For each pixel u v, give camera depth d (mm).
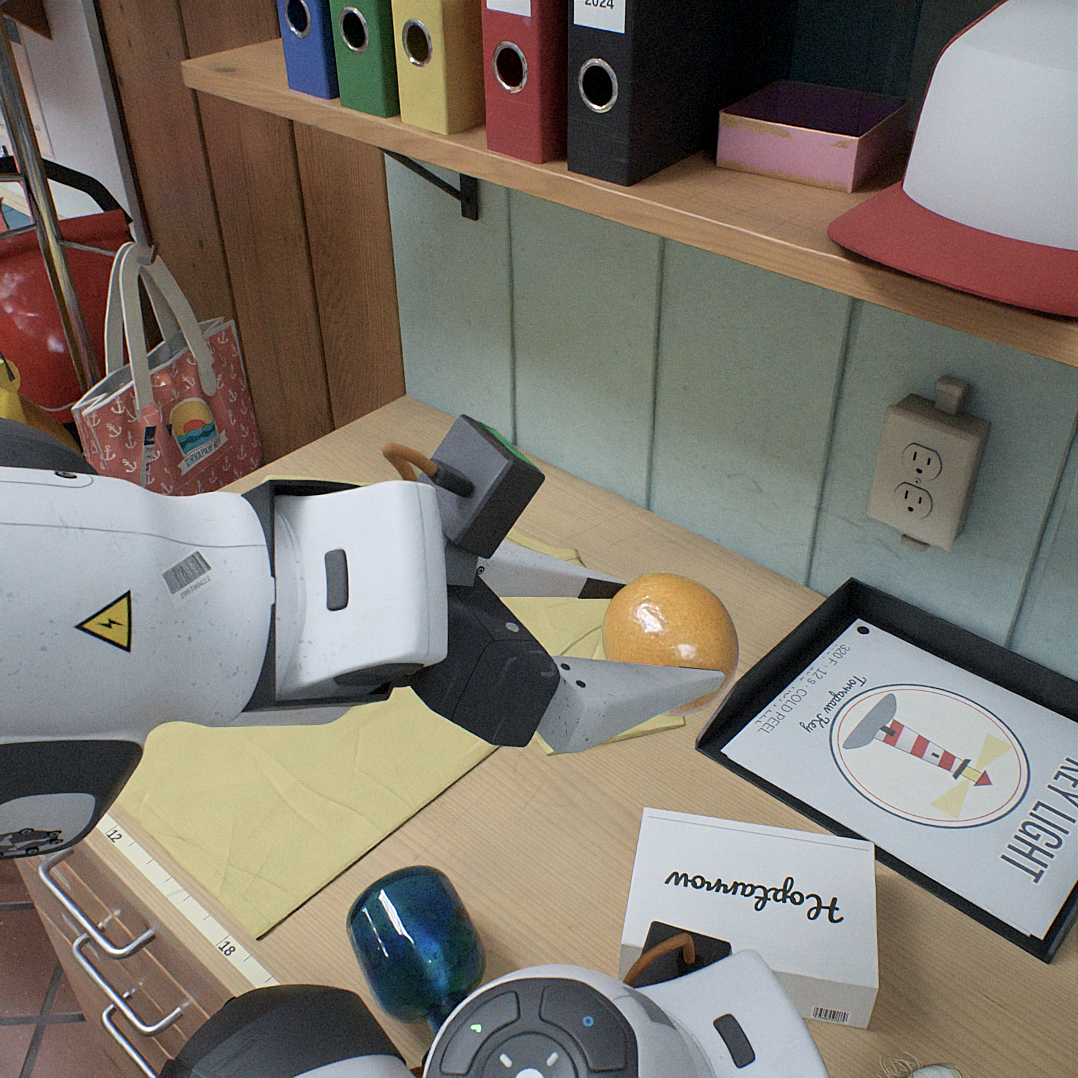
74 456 481
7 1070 1652
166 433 1372
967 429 927
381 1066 436
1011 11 632
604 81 795
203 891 872
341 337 1533
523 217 1198
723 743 984
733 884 812
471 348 1355
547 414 1315
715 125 837
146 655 370
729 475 1164
